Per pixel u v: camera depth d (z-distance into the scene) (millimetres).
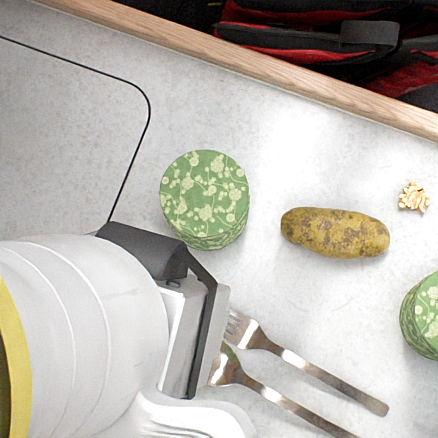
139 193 887
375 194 881
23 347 225
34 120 904
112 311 300
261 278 869
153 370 330
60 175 893
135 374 312
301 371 852
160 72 910
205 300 384
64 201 888
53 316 259
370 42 787
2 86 911
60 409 263
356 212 854
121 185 890
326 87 882
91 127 901
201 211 800
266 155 891
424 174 884
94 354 281
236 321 856
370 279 866
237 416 321
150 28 897
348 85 882
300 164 889
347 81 1269
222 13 1001
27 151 898
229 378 847
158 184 888
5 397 208
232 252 874
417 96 1354
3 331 205
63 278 281
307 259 871
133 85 914
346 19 895
